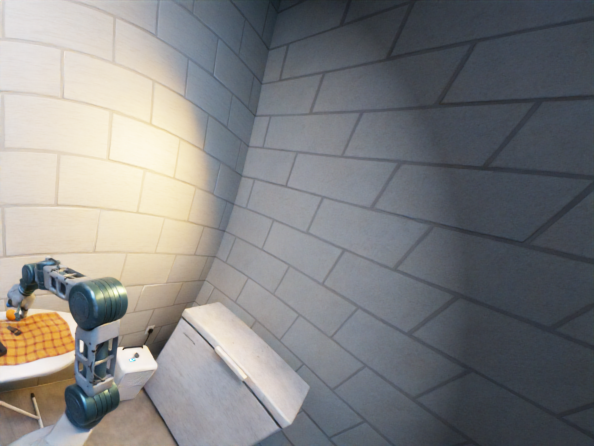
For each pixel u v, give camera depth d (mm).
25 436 545
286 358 650
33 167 672
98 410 422
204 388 901
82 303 368
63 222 835
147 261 1064
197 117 554
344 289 322
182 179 773
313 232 434
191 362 1015
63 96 508
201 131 601
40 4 257
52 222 826
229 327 905
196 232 1003
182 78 433
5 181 687
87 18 294
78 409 441
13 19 291
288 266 619
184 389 1061
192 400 984
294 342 603
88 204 802
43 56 397
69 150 648
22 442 529
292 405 422
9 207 754
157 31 304
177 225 948
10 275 943
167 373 1226
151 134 622
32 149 628
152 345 1680
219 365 808
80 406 432
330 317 395
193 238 1028
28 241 858
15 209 762
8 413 1396
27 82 460
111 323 373
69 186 741
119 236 928
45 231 845
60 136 609
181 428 1046
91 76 457
